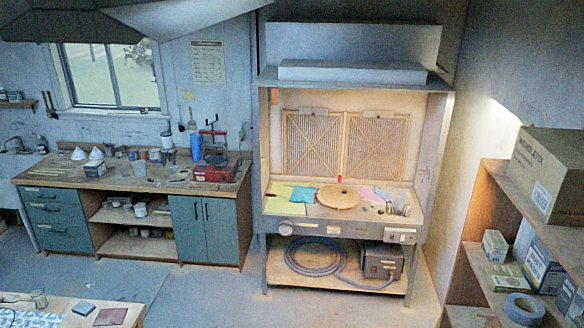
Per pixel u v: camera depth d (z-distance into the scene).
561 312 1.443
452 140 3.144
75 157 3.666
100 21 0.584
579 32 1.595
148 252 3.659
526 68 2.013
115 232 3.940
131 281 3.458
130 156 3.619
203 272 3.572
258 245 3.939
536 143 1.303
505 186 1.430
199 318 3.090
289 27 2.850
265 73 2.758
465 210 2.772
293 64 2.604
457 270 1.919
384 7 2.997
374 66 2.568
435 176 2.631
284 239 3.802
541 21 1.892
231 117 3.544
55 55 3.497
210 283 3.444
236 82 3.390
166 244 3.770
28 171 3.445
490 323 1.709
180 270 3.593
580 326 1.272
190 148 3.716
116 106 3.731
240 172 3.462
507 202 1.722
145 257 3.612
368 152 3.213
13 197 3.482
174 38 0.638
